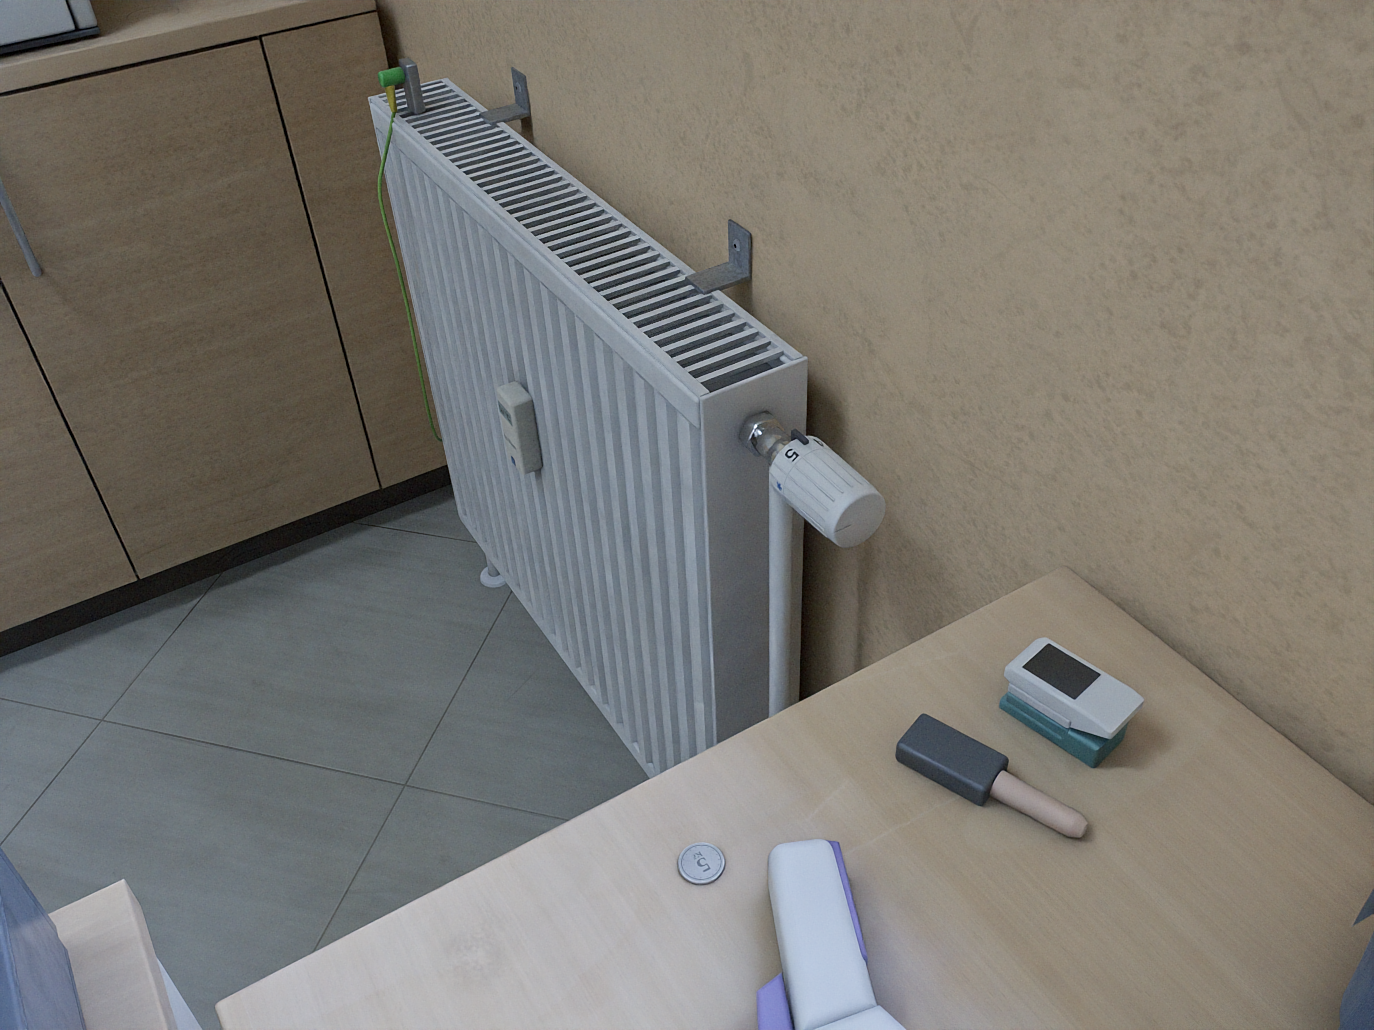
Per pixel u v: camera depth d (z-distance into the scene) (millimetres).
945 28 689
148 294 1530
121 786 1572
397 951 568
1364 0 481
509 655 1720
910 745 629
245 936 1402
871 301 853
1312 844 592
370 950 569
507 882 594
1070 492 745
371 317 1712
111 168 1426
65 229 1436
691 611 1031
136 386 1587
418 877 1452
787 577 957
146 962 570
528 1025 539
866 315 864
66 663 1742
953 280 766
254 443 1723
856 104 785
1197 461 647
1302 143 527
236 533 1789
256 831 1511
